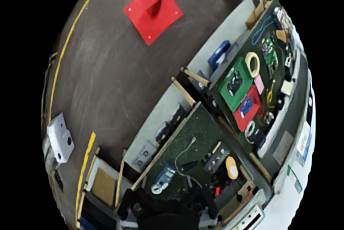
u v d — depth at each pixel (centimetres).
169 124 116.5
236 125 64.4
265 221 45.0
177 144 59.1
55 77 75.3
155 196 69.3
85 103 105.6
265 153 66.0
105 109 115.2
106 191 104.4
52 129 66.8
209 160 61.8
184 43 112.1
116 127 125.2
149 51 107.5
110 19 84.3
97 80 102.4
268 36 49.0
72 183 134.4
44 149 49.1
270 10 41.5
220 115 127.4
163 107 109.4
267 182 59.2
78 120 108.6
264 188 59.1
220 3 100.8
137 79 114.1
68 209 157.9
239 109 60.2
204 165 62.7
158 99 126.4
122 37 95.6
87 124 114.0
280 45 52.8
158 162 60.4
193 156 64.2
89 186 123.0
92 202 77.5
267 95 63.7
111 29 88.9
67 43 70.2
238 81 54.3
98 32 84.9
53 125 68.3
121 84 111.5
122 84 111.8
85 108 107.4
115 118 121.5
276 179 37.3
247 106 61.0
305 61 40.7
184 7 97.9
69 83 90.1
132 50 103.0
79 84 96.1
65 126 100.4
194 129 58.4
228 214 63.4
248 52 50.6
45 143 56.5
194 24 106.6
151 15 89.9
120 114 121.6
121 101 117.3
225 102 57.4
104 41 91.0
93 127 117.5
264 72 57.0
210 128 60.5
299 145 33.9
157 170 62.1
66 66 81.0
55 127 71.7
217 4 101.0
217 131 62.2
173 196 69.0
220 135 63.7
